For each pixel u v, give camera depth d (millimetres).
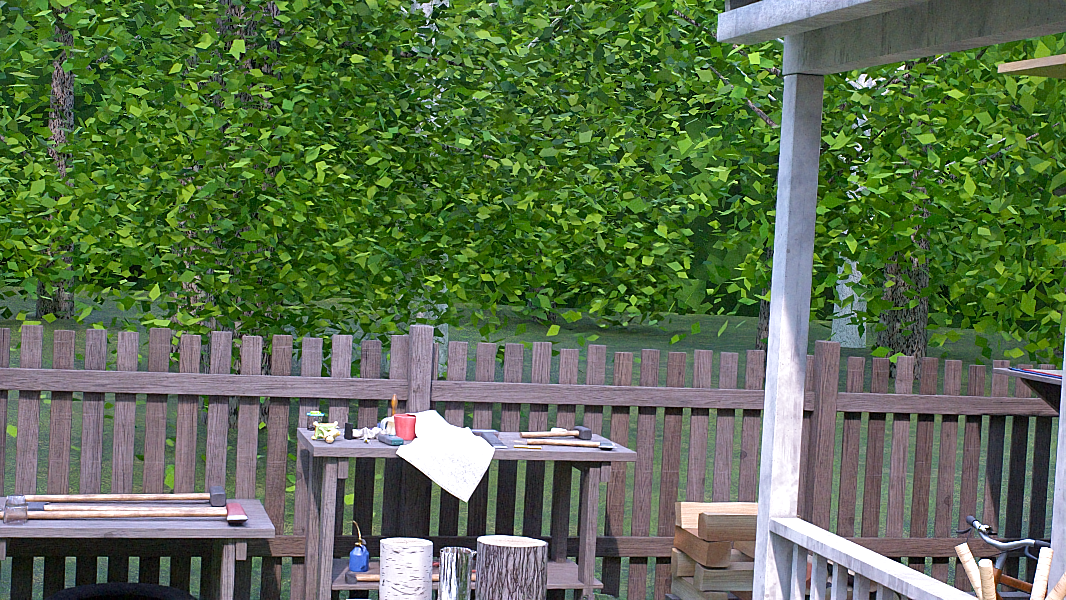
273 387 6748
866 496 7528
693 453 7293
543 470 7114
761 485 4766
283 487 6821
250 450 6777
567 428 7132
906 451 7569
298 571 6858
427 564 4411
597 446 6615
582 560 6573
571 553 7128
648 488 7246
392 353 6910
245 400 6760
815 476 7359
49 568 6592
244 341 6745
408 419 6510
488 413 7035
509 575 4442
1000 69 7571
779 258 4710
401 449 6285
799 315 4693
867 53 4222
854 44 4297
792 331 4690
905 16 4030
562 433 6844
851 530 7518
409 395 6855
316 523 6661
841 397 7424
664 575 7289
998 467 7700
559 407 7117
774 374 4709
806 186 4676
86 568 6630
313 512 6655
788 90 4698
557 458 6459
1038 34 3573
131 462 6653
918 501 7599
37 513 6007
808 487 7413
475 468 6362
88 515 6052
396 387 6884
